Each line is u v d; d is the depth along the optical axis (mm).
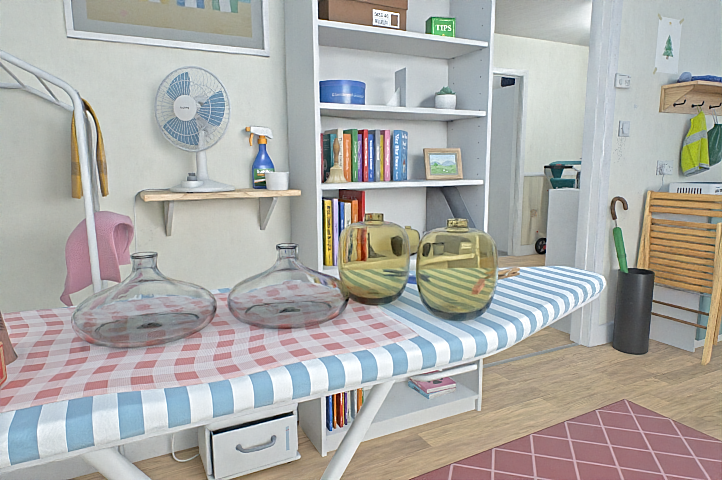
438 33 1873
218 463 1615
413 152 2110
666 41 2800
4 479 1609
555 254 3138
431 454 1820
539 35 5208
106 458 509
